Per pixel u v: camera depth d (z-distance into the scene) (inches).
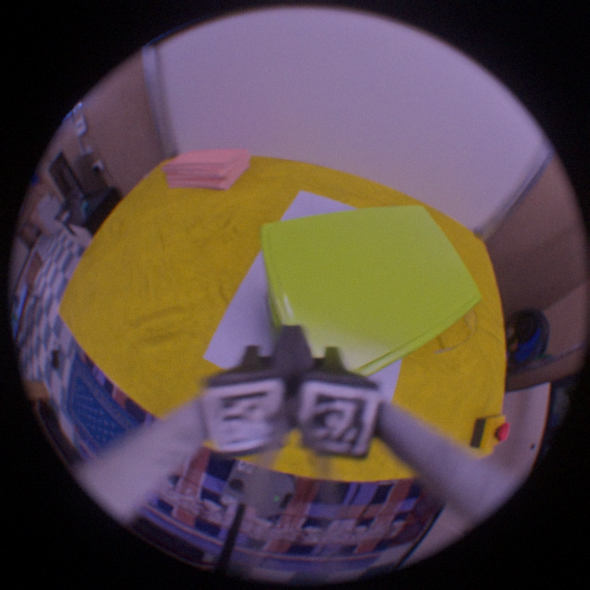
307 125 15.59
